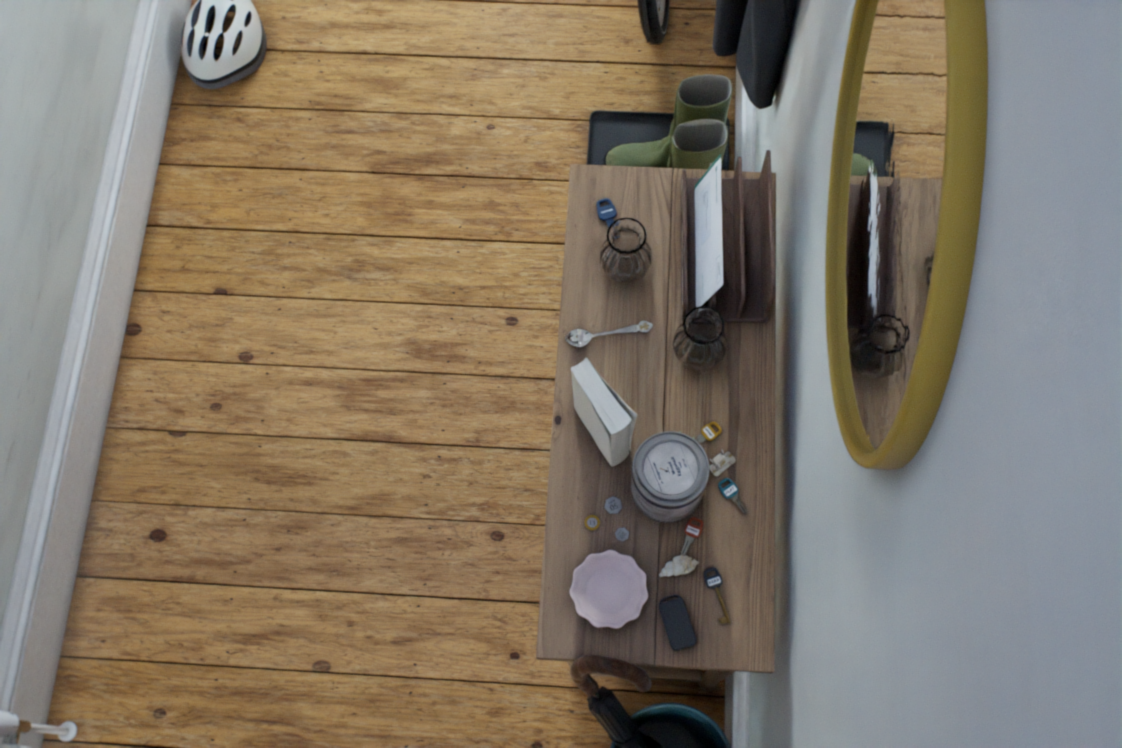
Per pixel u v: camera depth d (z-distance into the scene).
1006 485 0.804
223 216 2.848
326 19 3.030
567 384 1.838
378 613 2.521
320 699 2.465
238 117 2.940
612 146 2.879
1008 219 0.827
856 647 1.272
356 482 2.619
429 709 2.452
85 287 2.569
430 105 2.937
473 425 2.656
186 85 2.975
